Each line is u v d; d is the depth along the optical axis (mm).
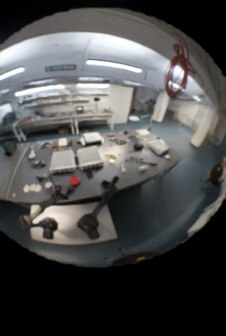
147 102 7556
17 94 2130
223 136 2080
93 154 1112
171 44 248
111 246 553
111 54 1931
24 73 1820
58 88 2693
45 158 1102
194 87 2145
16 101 2350
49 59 1851
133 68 1620
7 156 1010
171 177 1631
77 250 450
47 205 400
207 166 1648
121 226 876
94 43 1265
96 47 1487
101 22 190
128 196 1363
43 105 2842
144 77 3064
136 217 989
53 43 1010
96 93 3173
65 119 2786
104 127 3909
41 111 2721
